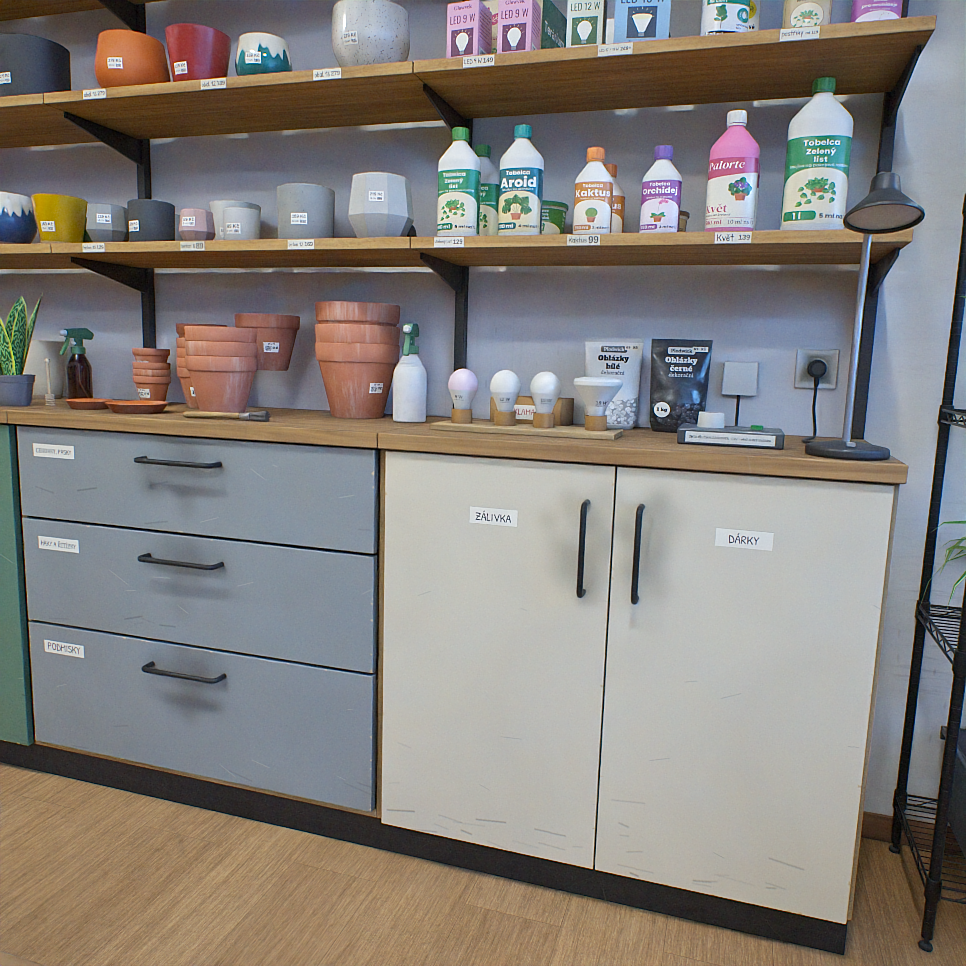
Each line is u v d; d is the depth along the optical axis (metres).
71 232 1.882
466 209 1.566
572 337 1.814
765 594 1.317
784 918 1.433
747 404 1.720
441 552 1.484
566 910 1.506
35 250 1.829
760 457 1.279
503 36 1.504
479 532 1.455
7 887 1.523
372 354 1.736
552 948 1.407
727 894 1.408
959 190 1.549
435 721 1.536
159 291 2.130
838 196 1.374
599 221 1.498
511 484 1.424
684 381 1.644
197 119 1.854
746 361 1.709
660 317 1.750
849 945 1.436
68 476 1.725
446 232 1.585
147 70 1.786
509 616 1.460
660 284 1.740
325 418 1.764
